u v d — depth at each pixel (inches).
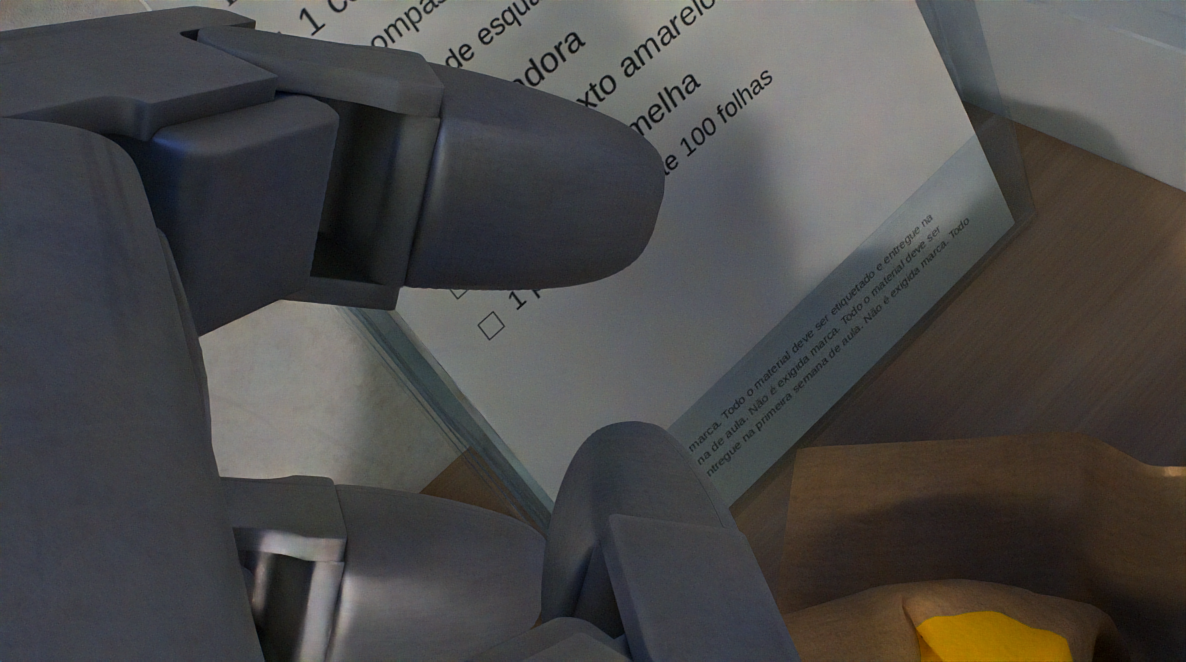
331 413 20.75
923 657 12.95
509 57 15.46
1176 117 18.45
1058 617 12.81
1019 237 20.35
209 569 2.69
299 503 6.46
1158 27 17.78
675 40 16.47
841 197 18.50
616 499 5.24
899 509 16.15
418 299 15.82
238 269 4.85
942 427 18.72
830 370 19.35
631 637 4.42
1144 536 14.12
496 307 16.37
